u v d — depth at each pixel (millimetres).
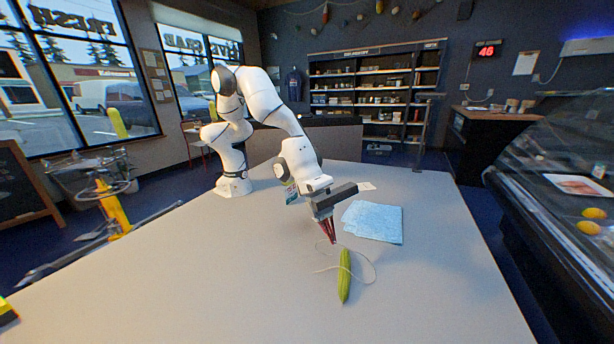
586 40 2682
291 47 4566
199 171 3387
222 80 674
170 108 3281
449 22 3286
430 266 620
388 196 1024
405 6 3453
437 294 536
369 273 602
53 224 2097
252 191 1122
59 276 629
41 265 1589
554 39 2881
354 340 444
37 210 1919
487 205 2176
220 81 676
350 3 3781
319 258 662
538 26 2902
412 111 3958
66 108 2302
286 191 952
